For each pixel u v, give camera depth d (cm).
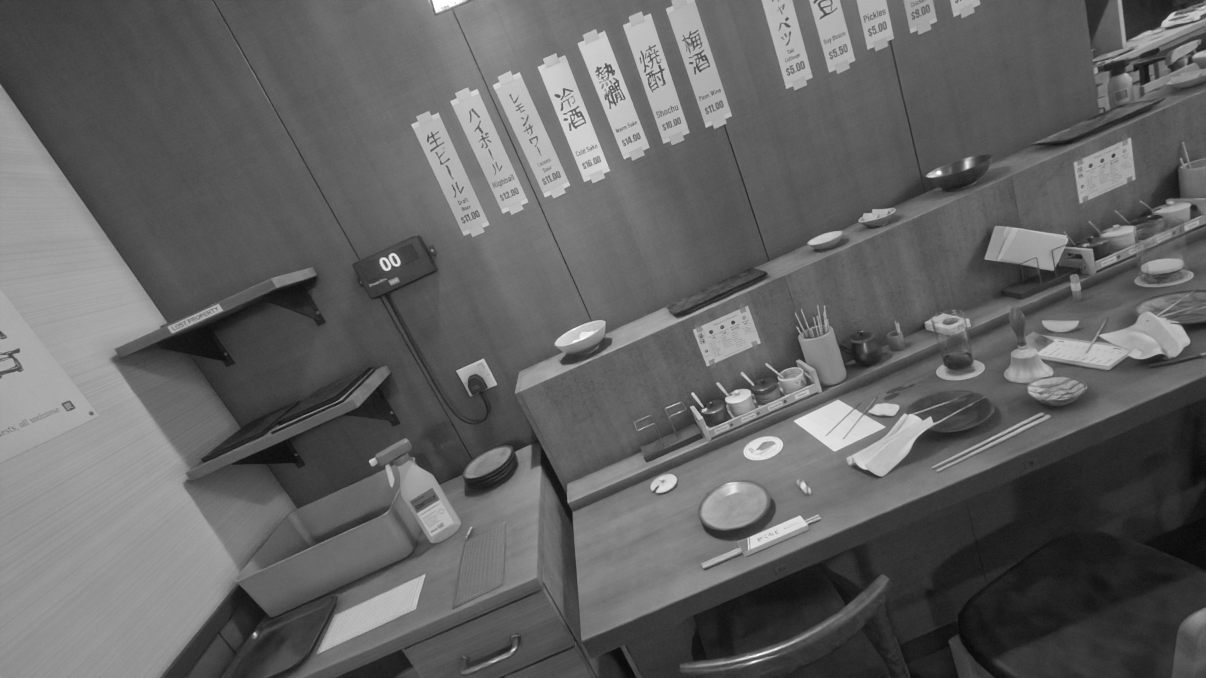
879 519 94.3
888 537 127.5
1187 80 135.4
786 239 150.1
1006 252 130.5
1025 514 129.5
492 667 103.9
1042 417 98.5
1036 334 120.0
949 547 130.0
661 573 102.6
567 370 135.2
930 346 132.2
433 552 122.9
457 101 132.9
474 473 144.8
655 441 141.4
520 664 104.3
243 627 124.0
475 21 128.6
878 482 101.1
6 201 112.7
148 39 123.4
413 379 150.8
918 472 99.2
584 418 138.9
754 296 134.4
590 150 138.8
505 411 156.0
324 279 141.3
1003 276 139.3
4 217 110.9
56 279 116.1
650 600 97.4
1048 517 130.4
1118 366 103.1
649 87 136.1
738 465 124.3
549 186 140.3
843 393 133.4
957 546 130.2
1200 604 87.3
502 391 154.3
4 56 121.7
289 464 154.1
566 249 145.1
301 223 137.1
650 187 142.8
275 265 139.2
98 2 120.7
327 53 127.5
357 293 143.1
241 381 146.5
